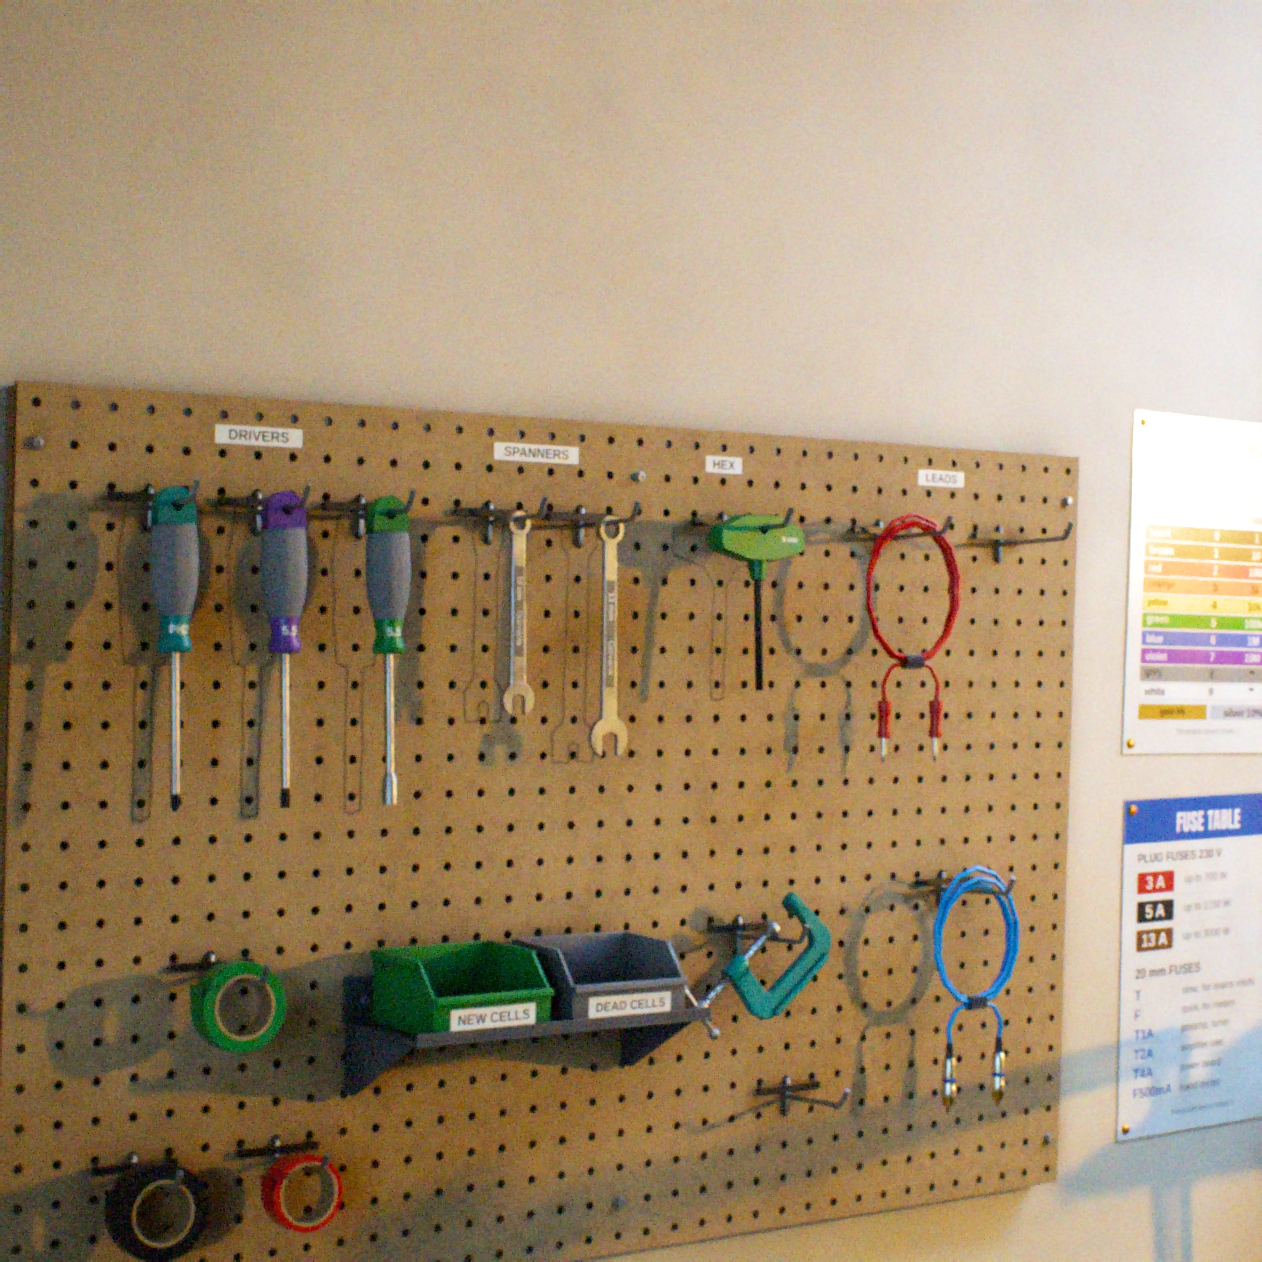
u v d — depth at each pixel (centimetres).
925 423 198.1
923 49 196.8
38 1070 154.4
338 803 166.1
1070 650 204.9
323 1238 166.4
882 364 195.3
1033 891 203.3
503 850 173.7
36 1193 154.6
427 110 171.0
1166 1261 217.1
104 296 157.8
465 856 171.9
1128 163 210.4
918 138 196.8
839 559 190.4
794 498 187.7
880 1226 197.9
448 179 172.1
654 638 180.6
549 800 175.8
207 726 160.4
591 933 176.4
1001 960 201.5
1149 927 214.4
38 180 155.0
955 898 192.3
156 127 159.5
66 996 155.4
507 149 174.8
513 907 174.3
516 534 168.6
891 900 194.5
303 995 165.0
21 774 153.2
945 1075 192.2
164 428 158.0
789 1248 192.6
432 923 170.5
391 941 168.7
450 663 170.7
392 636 162.1
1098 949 211.1
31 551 153.2
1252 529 220.5
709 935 184.3
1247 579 220.3
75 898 155.5
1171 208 213.5
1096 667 210.0
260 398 161.8
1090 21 207.3
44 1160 154.8
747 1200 187.1
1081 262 207.5
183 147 160.6
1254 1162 223.4
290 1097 164.6
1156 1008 215.2
